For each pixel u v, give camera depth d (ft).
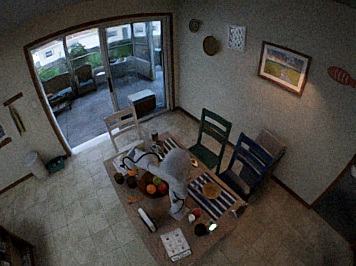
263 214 5.599
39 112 5.872
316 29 2.793
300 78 4.128
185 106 11.125
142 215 3.078
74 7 4.344
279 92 5.132
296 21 3.216
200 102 9.568
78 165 7.747
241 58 5.899
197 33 7.174
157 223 3.336
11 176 5.748
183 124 10.443
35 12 2.855
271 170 5.631
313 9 2.472
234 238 4.991
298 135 5.055
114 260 4.320
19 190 5.899
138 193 3.951
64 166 7.569
